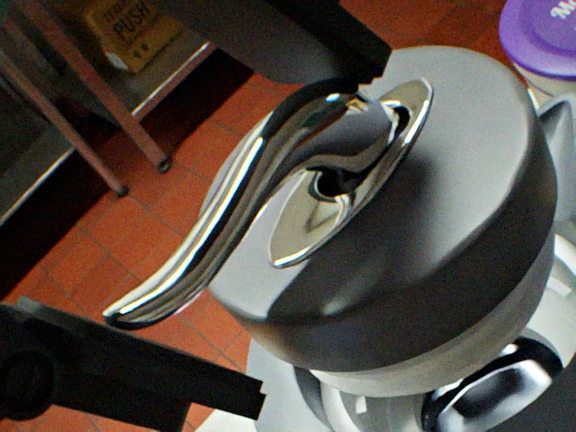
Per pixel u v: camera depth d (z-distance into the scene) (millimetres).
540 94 463
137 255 2229
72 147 2251
